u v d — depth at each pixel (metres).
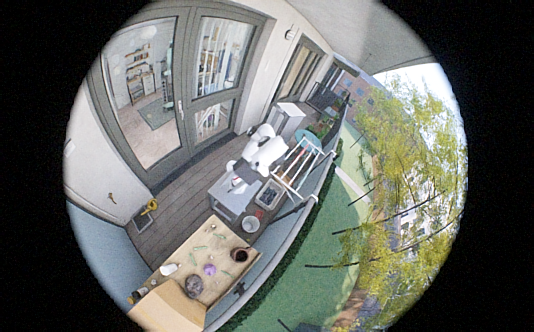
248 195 1.350
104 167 0.530
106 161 0.538
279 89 2.960
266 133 0.849
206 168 2.077
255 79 1.728
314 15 0.804
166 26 1.262
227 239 0.892
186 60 0.818
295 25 1.133
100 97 0.280
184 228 1.459
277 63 1.764
